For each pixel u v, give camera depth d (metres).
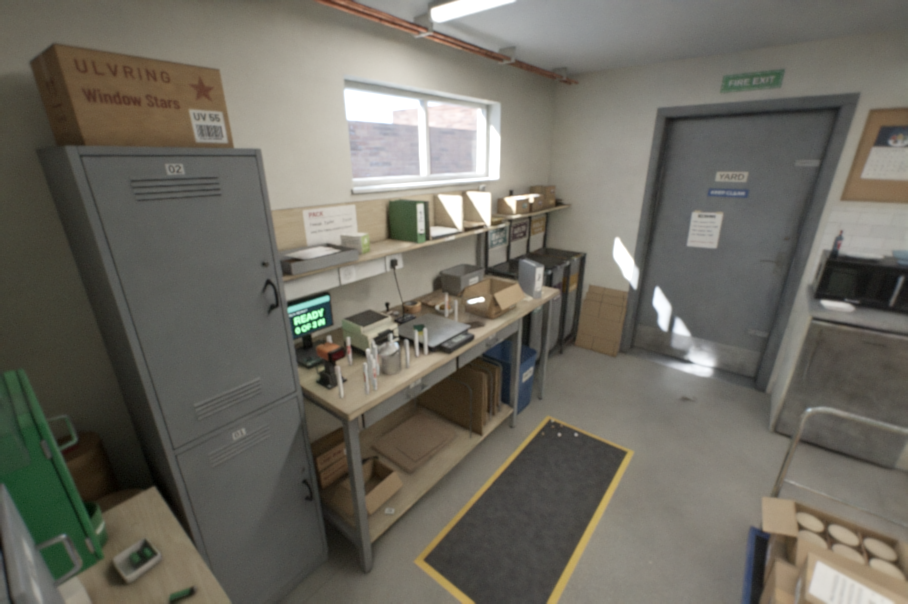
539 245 3.885
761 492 2.175
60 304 1.261
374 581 1.731
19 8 1.071
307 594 1.681
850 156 2.459
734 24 2.111
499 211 3.011
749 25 2.129
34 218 1.176
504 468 2.350
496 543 1.892
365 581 1.731
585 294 3.821
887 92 2.295
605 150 3.347
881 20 2.066
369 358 1.546
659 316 3.594
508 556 1.830
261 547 1.512
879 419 2.250
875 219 2.461
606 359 3.617
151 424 1.189
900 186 2.353
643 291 3.622
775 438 2.590
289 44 1.639
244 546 1.452
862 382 2.252
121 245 0.987
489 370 2.413
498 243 3.220
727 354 3.331
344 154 1.954
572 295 3.703
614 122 3.245
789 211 2.830
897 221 2.406
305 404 2.092
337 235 1.981
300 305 1.729
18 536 0.507
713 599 1.651
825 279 2.375
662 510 2.068
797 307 2.828
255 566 1.509
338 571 1.774
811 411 1.521
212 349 1.213
